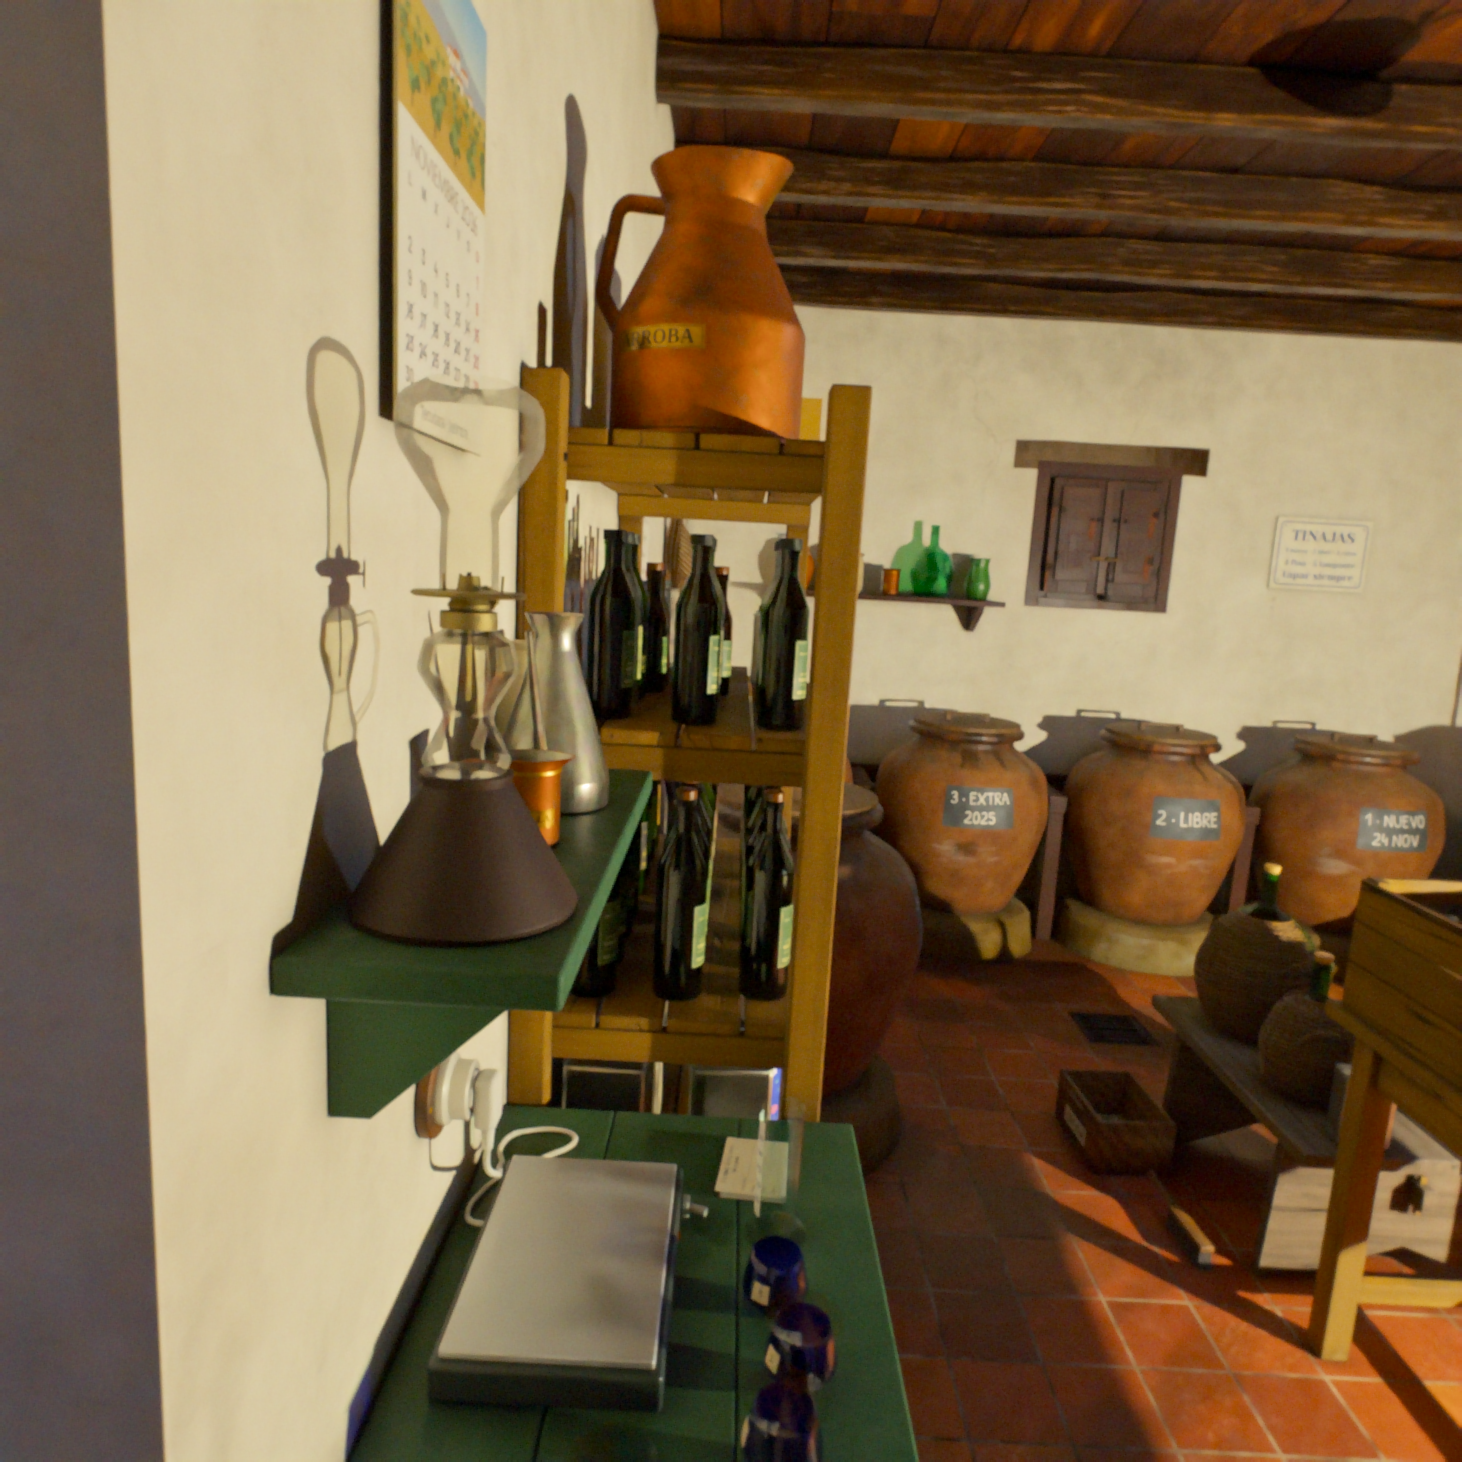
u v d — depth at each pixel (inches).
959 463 185.14
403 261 28.73
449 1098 37.01
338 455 26.37
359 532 28.13
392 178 29.11
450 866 25.63
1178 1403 78.68
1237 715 192.45
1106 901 172.60
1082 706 192.34
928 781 164.56
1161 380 182.67
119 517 17.33
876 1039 106.75
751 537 187.68
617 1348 33.48
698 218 52.88
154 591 18.35
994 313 167.71
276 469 22.90
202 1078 21.04
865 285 166.50
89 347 16.88
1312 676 191.22
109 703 17.86
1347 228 120.23
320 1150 27.74
